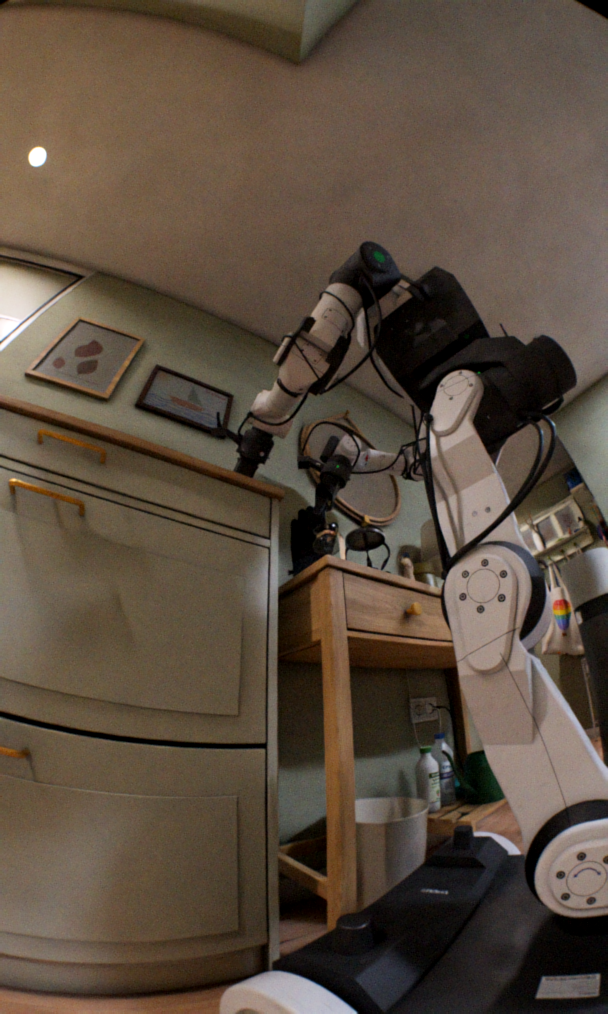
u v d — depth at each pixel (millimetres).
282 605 772
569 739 241
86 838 268
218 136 711
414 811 603
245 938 272
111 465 547
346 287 587
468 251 1109
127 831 301
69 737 329
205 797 380
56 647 372
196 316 1378
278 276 1307
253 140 740
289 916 436
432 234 1070
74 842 256
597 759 224
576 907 113
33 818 245
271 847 381
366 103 580
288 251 1197
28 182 669
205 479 651
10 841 210
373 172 853
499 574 338
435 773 712
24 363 768
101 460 530
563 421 1821
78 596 421
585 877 128
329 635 577
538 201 792
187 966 218
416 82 459
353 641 634
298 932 374
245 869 344
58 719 332
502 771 278
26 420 479
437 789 689
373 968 141
